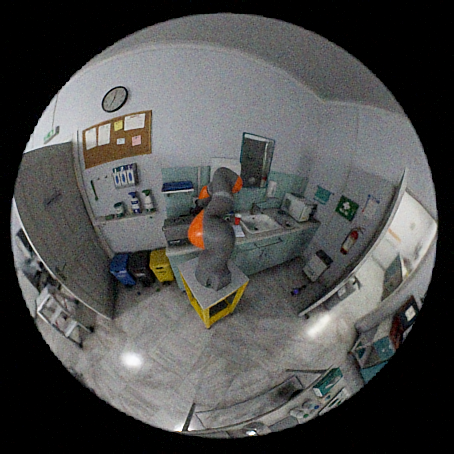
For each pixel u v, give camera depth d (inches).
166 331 39.91
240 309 54.29
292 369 22.71
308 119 45.37
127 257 52.95
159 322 42.78
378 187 27.36
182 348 34.65
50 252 11.33
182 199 53.18
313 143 56.33
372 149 23.69
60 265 15.03
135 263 50.62
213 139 42.71
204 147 43.63
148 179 42.86
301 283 67.33
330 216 60.96
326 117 41.47
